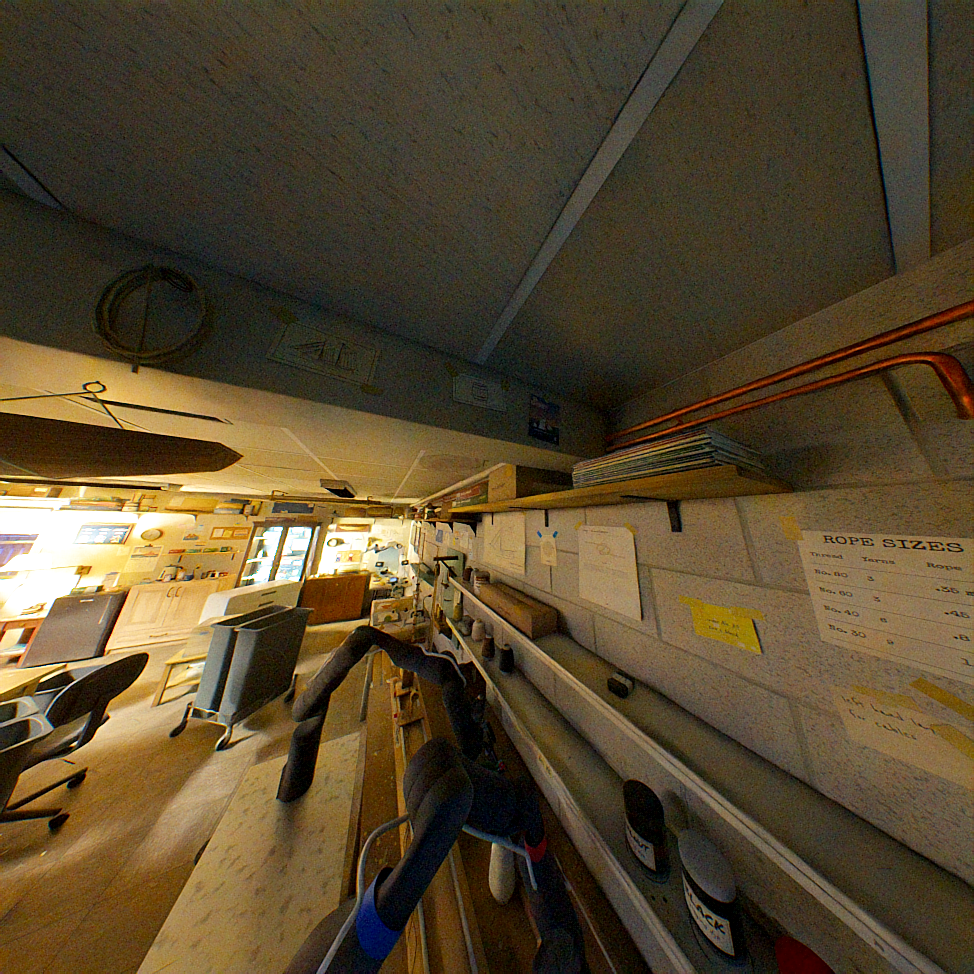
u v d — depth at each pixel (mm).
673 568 556
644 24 179
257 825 693
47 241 282
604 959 485
